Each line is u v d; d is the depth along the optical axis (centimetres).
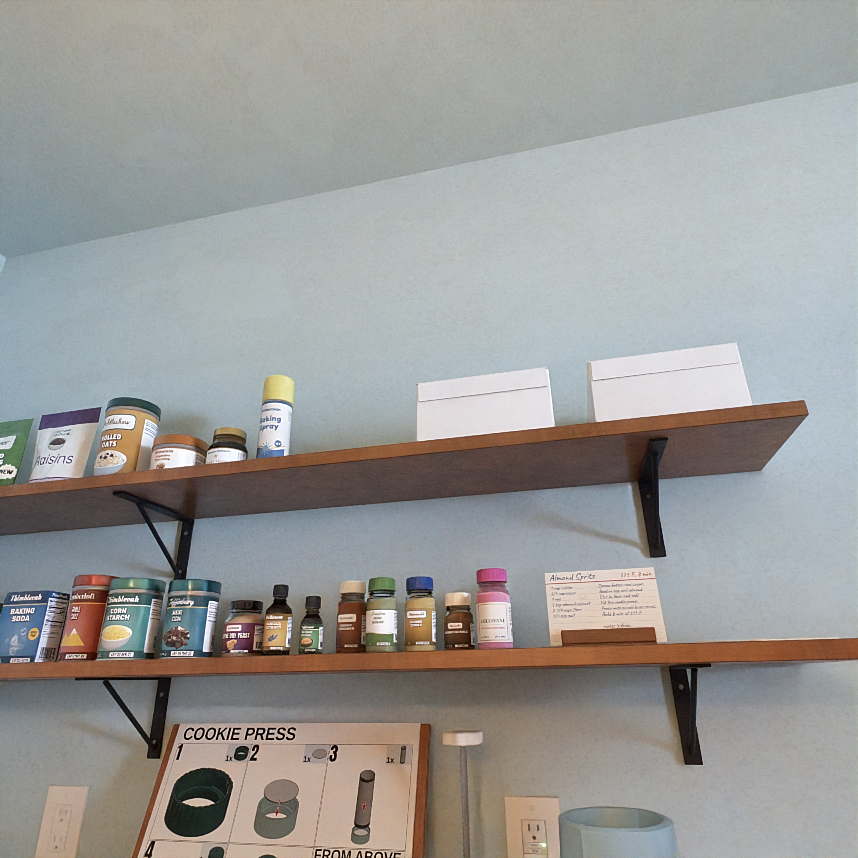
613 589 82.7
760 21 108.2
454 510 105.3
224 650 89.3
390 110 123.8
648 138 126.9
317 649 86.8
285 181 140.8
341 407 119.2
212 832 87.1
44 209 147.8
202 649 90.5
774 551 90.5
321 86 118.5
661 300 111.4
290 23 107.1
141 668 83.3
